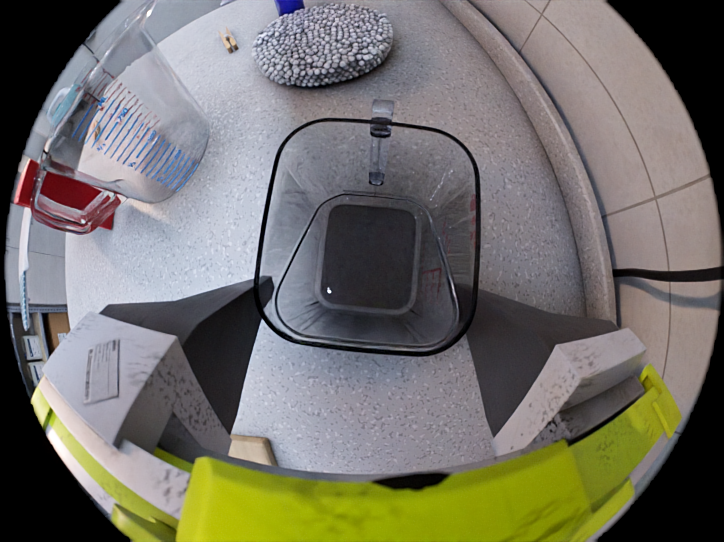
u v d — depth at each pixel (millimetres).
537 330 51
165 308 53
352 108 176
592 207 138
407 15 188
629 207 123
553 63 140
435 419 158
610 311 132
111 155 83
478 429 157
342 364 162
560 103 163
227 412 57
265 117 177
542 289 164
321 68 157
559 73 140
